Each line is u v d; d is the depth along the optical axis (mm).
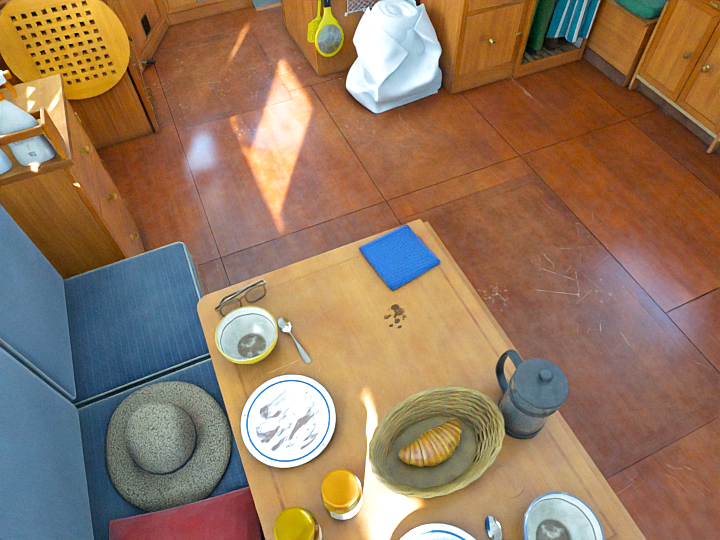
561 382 902
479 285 2107
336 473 897
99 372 1436
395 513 946
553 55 2955
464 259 2187
